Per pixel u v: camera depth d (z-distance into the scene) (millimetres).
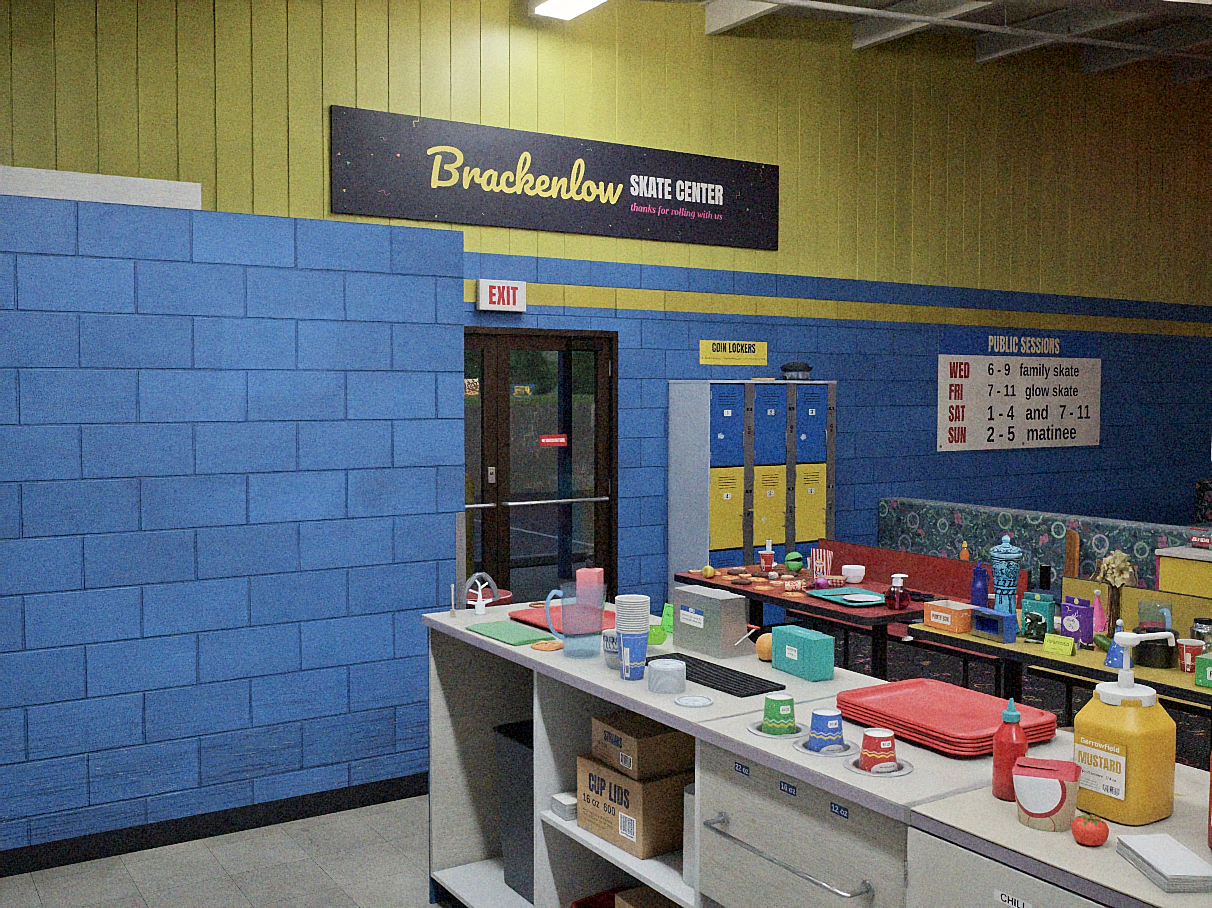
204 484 4504
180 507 4458
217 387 4515
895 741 2514
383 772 4953
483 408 7419
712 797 2639
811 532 8296
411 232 4922
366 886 4120
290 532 4694
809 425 8244
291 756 4733
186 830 4515
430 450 5010
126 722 4382
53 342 4194
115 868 4260
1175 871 1759
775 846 2460
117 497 4334
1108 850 1913
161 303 4390
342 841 4531
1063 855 1893
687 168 8125
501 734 3791
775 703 2569
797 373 8361
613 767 3106
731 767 2579
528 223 7467
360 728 4889
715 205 8270
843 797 2255
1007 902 1937
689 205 8147
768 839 2479
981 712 2603
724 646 3287
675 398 8066
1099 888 1790
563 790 3378
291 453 4684
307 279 4690
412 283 4934
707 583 6191
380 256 4853
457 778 3994
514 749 3737
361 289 4814
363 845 4492
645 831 2992
